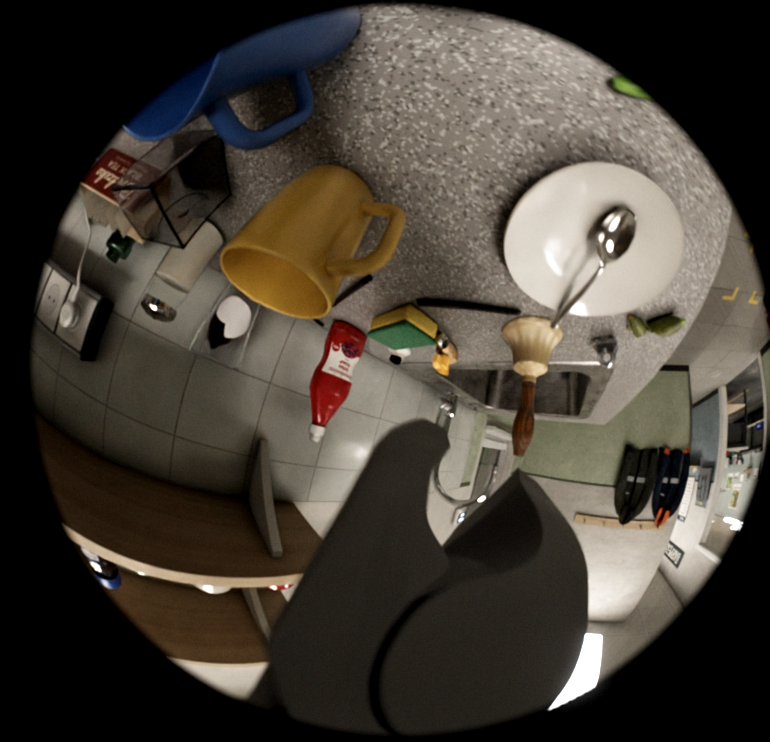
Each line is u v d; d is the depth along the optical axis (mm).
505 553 53
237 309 242
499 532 66
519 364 234
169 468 211
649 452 1084
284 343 386
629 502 1050
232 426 311
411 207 136
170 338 226
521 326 231
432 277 213
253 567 157
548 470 1790
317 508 434
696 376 944
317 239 95
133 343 172
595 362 255
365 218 129
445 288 225
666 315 110
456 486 915
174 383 234
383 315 309
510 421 1548
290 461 391
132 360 172
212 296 277
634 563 666
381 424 575
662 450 982
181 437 237
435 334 297
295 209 87
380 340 331
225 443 298
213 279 273
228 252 91
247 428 332
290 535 268
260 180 115
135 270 153
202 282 259
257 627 159
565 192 75
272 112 55
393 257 198
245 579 132
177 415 236
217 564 127
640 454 1162
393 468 51
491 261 167
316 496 428
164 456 207
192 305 251
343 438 488
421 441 73
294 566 196
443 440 84
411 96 52
